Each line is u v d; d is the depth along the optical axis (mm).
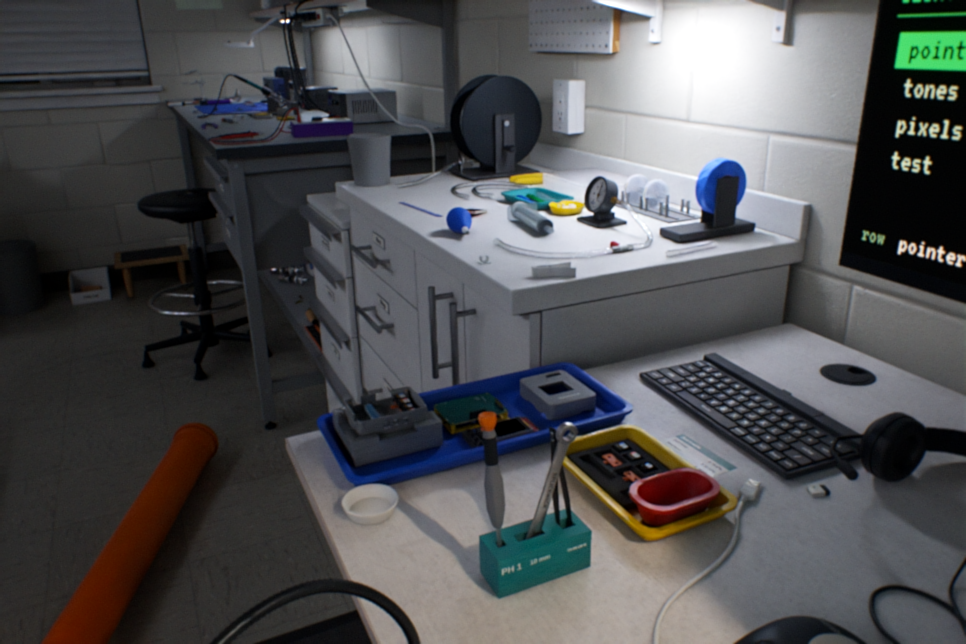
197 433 2166
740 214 1319
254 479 2150
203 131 2451
